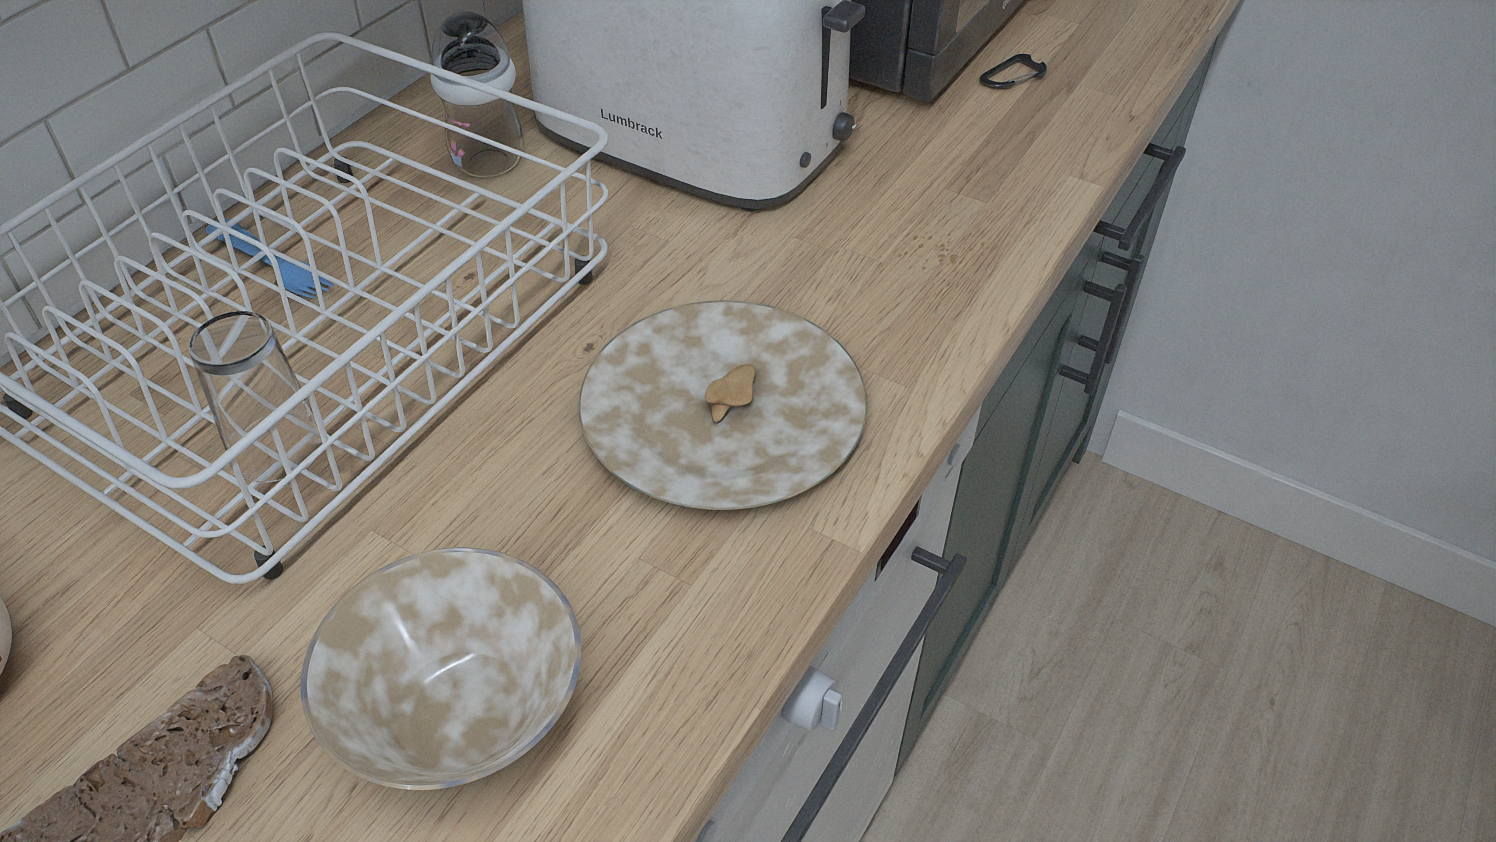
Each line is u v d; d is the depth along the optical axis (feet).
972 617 5.275
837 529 2.493
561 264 3.077
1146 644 5.787
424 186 3.308
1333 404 5.595
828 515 2.518
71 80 2.690
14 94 2.581
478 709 2.175
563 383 2.781
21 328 2.829
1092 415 6.192
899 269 3.073
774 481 2.527
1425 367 5.207
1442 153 4.572
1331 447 5.759
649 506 2.531
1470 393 5.165
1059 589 6.010
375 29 3.469
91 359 2.827
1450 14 4.233
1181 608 5.933
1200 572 6.085
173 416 2.699
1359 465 5.736
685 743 2.154
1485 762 5.341
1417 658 5.729
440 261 3.083
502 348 2.749
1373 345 5.280
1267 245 5.252
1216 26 4.054
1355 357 5.369
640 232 3.170
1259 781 5.288
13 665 2.242
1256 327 5.556
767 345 2.829
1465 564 5.707
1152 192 3.882
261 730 2.112
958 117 3.565
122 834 1.978
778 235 3.165
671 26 2.913
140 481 2.565
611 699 2.214
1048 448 5.073
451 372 2.693
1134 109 3.610
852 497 2.552
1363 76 4.551
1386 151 4.691
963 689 5.614
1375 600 5.966
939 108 3.598
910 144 3.464
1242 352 5.688
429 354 2.495
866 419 2.709
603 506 2.530
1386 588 6.017
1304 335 5.442
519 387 2.771
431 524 2.492
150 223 3.045
